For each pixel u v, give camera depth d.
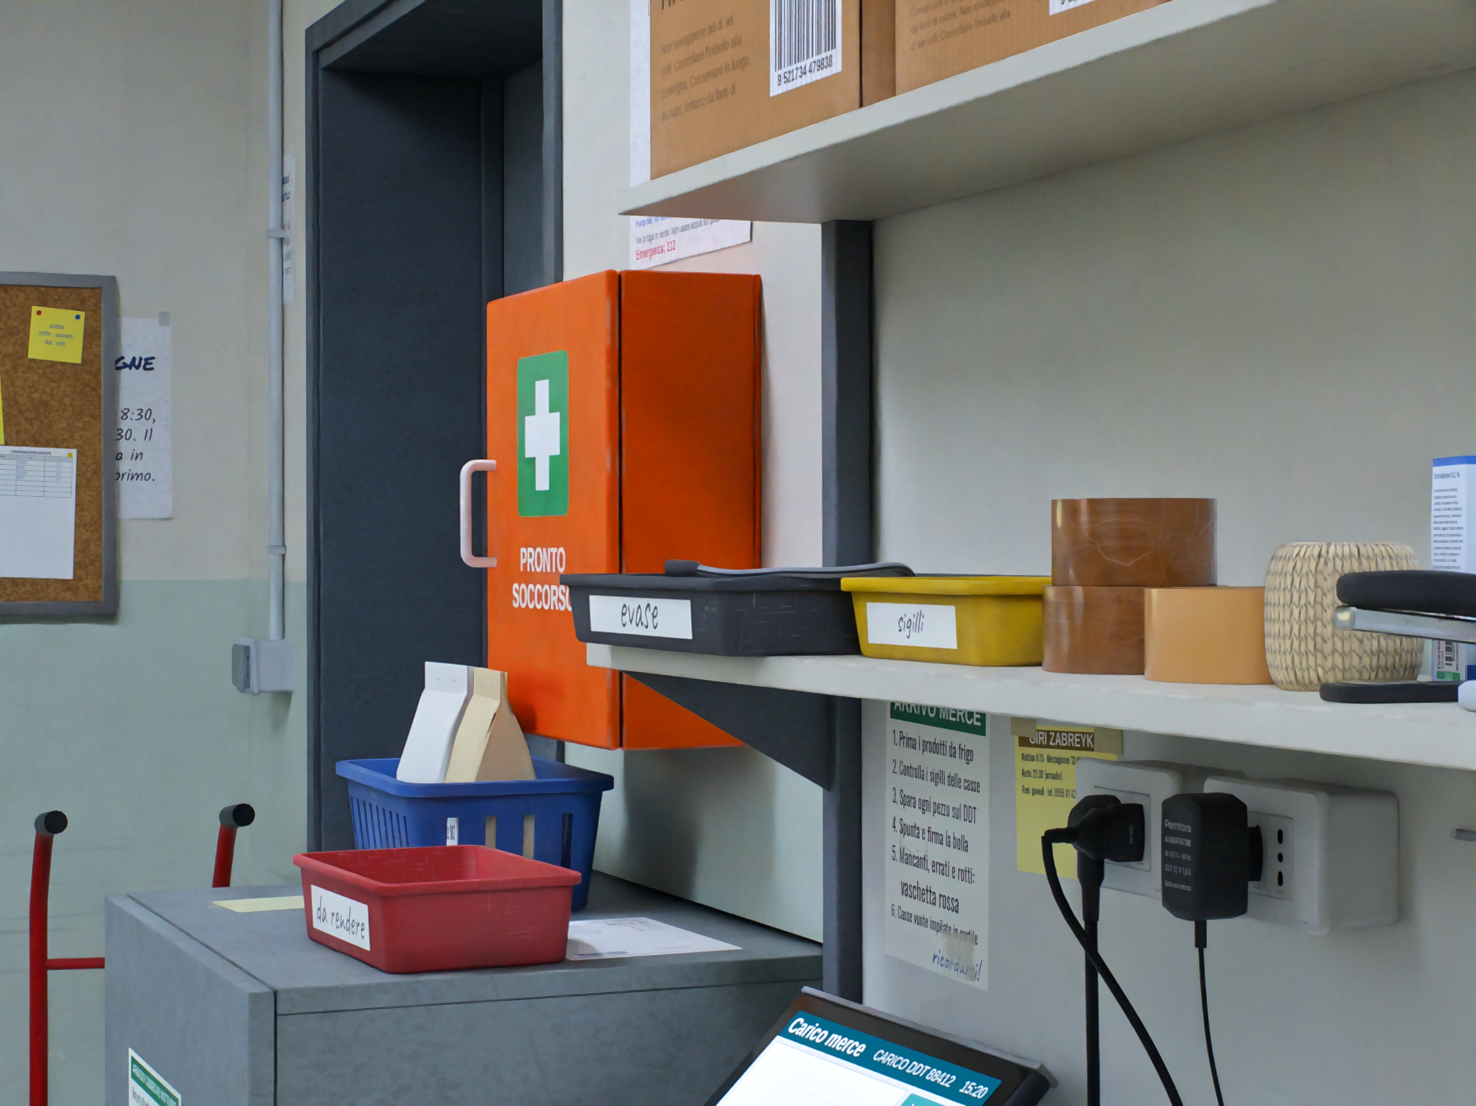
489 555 2.642
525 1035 2.158
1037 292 1.934
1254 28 1.364
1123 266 1.825
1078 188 1.880
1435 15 1.332
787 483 2.338
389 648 3.858
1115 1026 1.810
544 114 2.897
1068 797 1.865
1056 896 1.653
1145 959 1.775
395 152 3.861
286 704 4.020
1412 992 1.515
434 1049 2.131
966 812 2.003
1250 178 1.686
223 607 4.237
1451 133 1.504
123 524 4.181
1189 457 1.751
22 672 4.126
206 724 4.227
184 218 4.215
